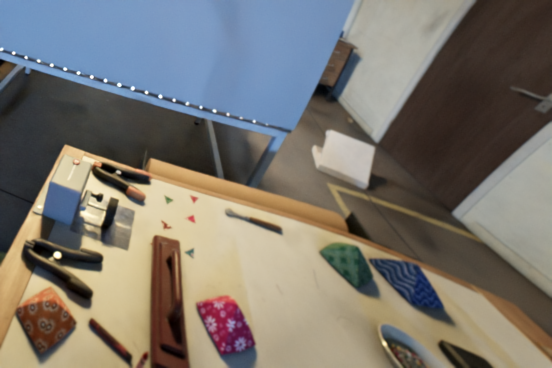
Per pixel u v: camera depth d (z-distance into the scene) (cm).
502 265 186.5
